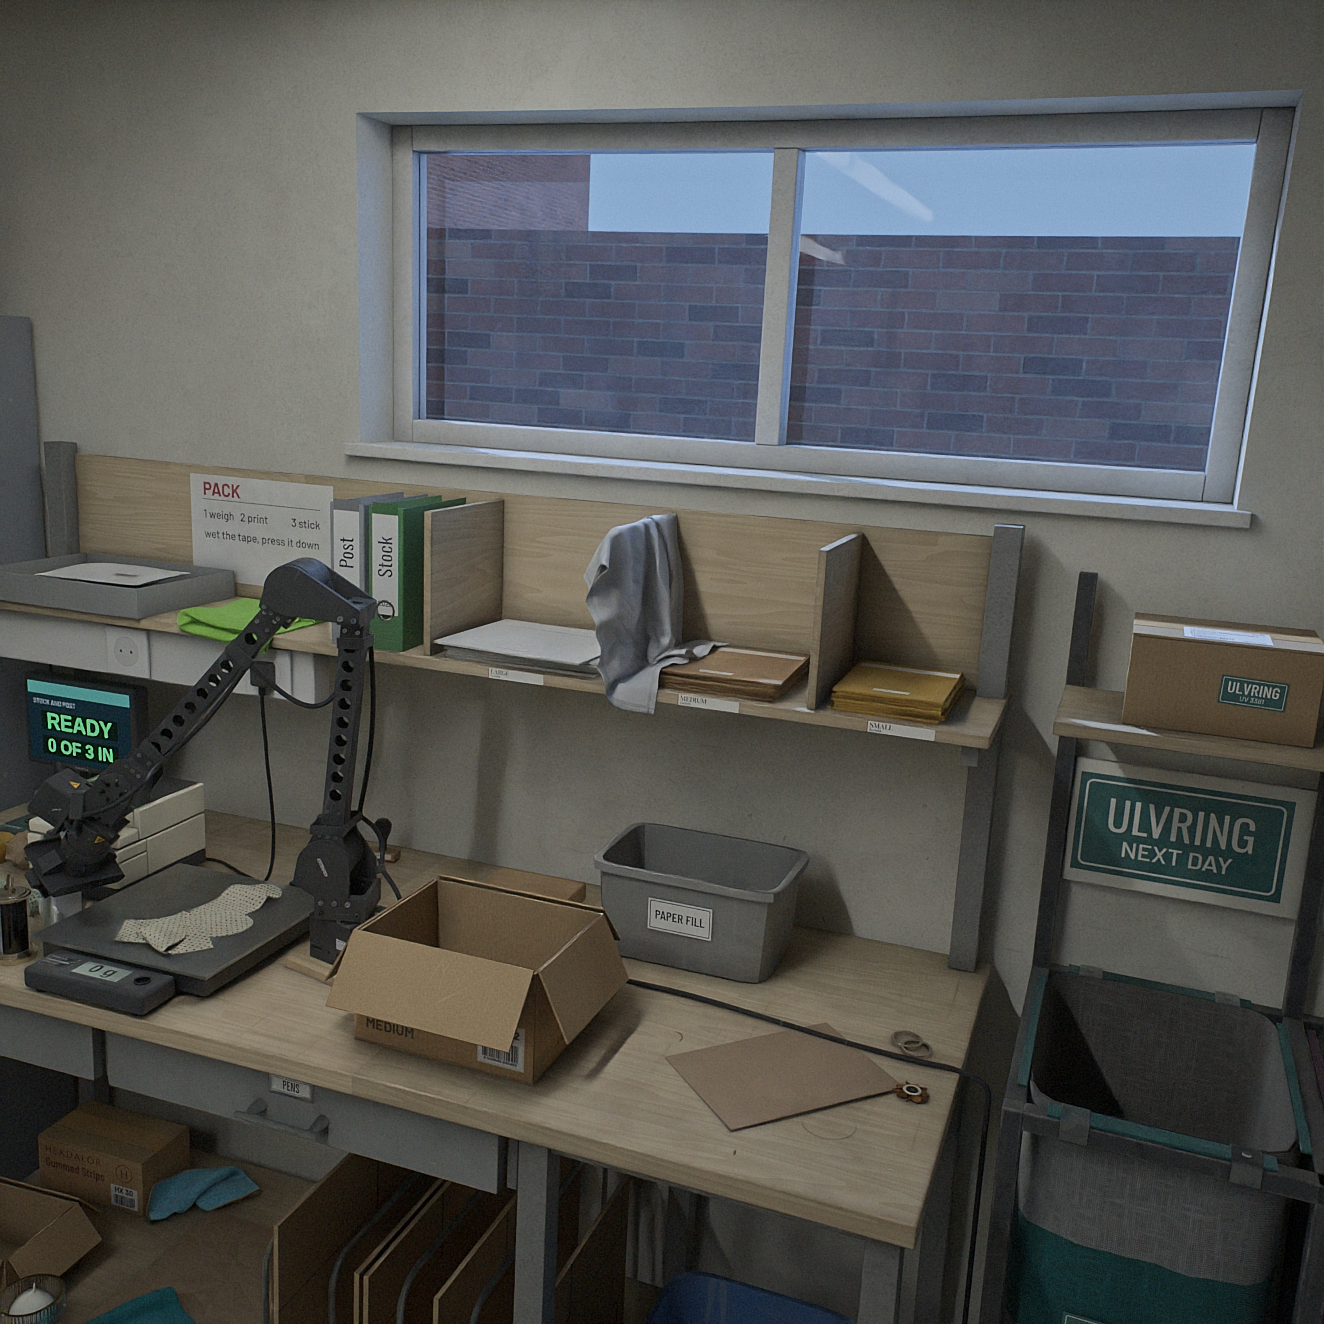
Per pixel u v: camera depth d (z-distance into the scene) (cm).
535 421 564.8
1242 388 184.2
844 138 196.4
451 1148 161.8
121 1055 178.6
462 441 228.9
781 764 208.3
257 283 225.1
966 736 168.5
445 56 205.1
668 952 192.7
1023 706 193.0
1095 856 190.8
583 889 214.7
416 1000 158.9
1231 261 459.7
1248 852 183.3
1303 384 172.2
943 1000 187.8
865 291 505.1
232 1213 247.0
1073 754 187.8
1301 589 177.0
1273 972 188.0
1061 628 188.9
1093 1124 154.5
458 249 561.8
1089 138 184.9
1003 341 491.0
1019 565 183.5
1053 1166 160.9
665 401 542.2
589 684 186.3
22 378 241.4
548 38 198.7
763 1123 155.0
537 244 548.7
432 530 192.0
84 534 244.6
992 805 191.2
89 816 184.4
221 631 206.1
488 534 208.7
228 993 179.8
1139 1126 154.7
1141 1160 156.2
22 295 243.1
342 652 177.7
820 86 186.2
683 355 535.7
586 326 548.1
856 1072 166.7
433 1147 162.8
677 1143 150.3
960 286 492.6
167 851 213.3
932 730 169.9
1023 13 175.4
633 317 540.1
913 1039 175.0
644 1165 148.7
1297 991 183.5
